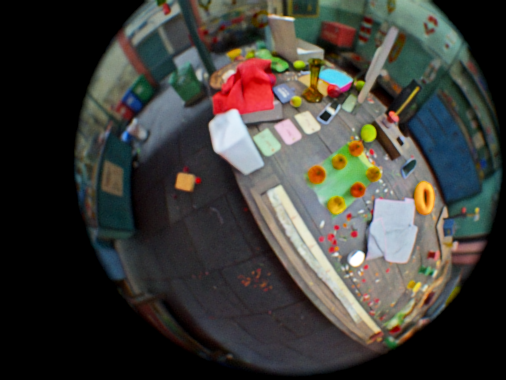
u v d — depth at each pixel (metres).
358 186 0.330
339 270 0.274
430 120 0.871
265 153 0.410
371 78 0.283
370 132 0.378
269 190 0.335
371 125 0.419
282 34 0.484
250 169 0.365
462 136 0.447
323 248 0.305
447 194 0.811
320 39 1.754
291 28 0.392
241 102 0.449
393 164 0.391
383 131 0.377
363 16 0.847
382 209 0.331
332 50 2.043
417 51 0.655
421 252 0.243
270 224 0.310
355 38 1.418
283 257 0.298
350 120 0.461
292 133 0.436
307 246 0.298
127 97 1.193
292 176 0.383
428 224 0.285
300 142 0.425
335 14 1.216
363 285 0.240
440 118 0.710
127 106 1.391
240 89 0.427
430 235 0.262
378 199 0.343
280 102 0.473
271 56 0.620
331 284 0.237
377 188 0.361
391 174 0.377
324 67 0.614
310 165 0.395
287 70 0.595
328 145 0.420
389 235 0.295
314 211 0.345
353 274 0.263
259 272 0.808
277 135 0.436
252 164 0.343
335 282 0.249
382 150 0.413
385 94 1.592
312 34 1.599
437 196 0.323
